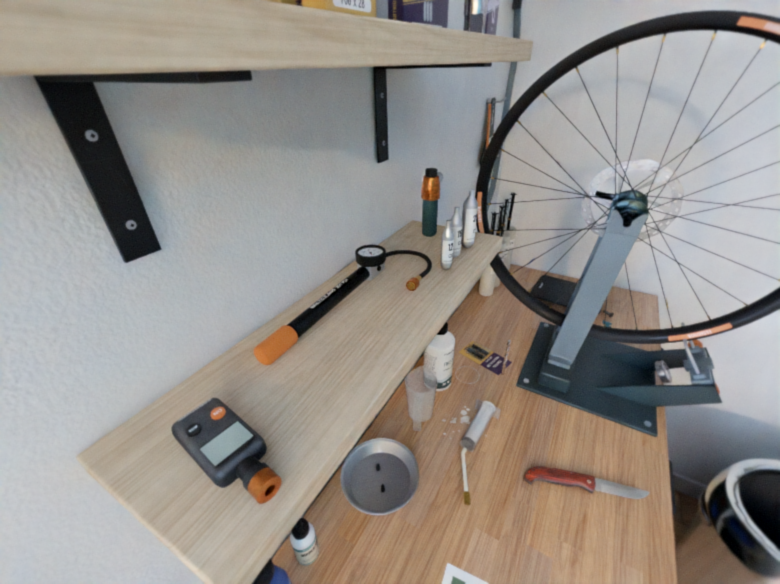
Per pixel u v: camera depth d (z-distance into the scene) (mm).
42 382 288
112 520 368
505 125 760
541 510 659
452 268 592
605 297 778
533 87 702
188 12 130
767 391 1241
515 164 1301
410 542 620
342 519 653
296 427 337
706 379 761
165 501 283
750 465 1019
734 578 938
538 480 701
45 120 252
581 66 1079
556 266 1401
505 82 1110
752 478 1063
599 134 1135
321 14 182
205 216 370
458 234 597
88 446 330
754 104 942
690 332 771
